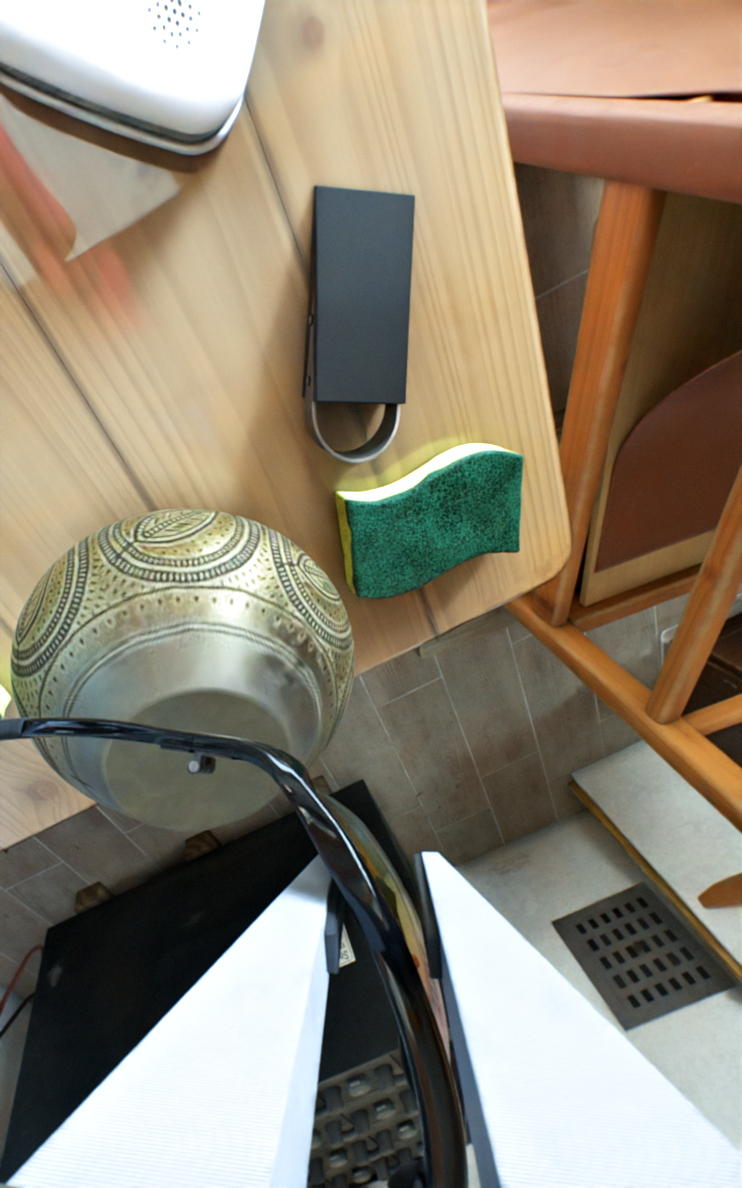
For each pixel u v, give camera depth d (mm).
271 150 238
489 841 1795
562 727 1579
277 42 221
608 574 674
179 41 192
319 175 245
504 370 302
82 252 244
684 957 1382
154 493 302
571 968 1473
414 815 1661
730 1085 1185
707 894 557
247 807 225
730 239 451
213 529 219
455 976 71
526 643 1396
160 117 204
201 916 1331
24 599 319
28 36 186
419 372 294
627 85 431
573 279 986
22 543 303
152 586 203
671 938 1432
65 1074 1170
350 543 315
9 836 410
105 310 256
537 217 927
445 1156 83
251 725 204
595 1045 57
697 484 612
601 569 663
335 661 237
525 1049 57
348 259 253
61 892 1559
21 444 278
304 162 242
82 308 254
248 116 231
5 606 320
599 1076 53
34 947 1619
